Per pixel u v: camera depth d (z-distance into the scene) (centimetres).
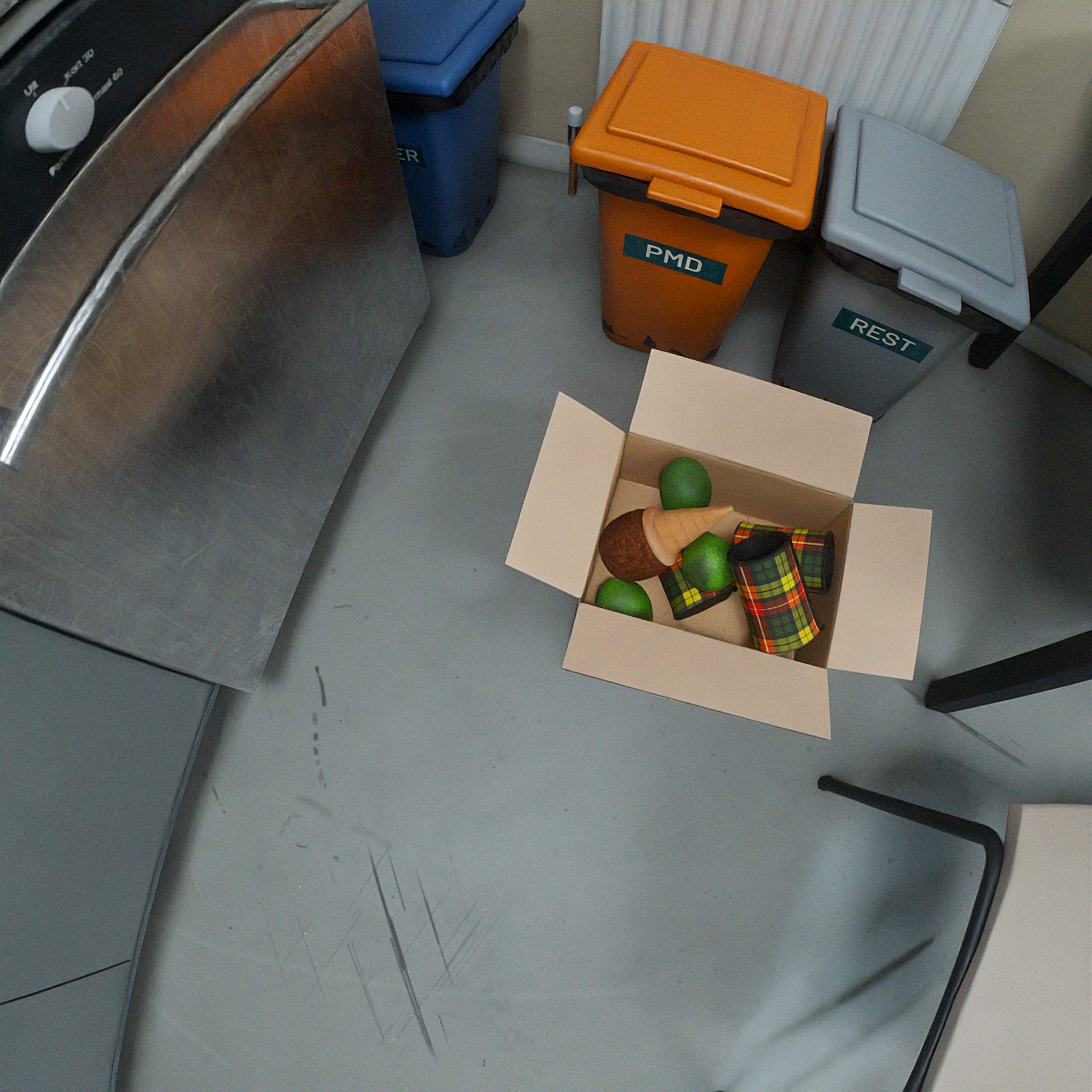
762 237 71.9
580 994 85.2
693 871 89.8
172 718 73.0
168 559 58.0
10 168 25.3
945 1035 44.6
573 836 91.2
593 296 112.9
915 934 86.1
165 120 35.9
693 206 67.4
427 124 82.2
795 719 74.9
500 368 109.1
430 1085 80.9
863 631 81.4
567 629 98.6
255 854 89.8
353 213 67.7
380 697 96.0
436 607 99.3
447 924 87.9
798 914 87.8
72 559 44.6
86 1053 59.5
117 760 62.9
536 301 112.6
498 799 92.5
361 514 102.9
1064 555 101.6
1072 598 99.6
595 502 86.1
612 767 93.7
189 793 91.8
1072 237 73.6
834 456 87.0
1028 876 47.2
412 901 88.7
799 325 90.5
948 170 68.2
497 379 108.6
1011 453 106.5
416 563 101.0
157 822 73.8
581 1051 82.8
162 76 33.5
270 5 38.4
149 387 47.6
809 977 85.1
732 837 91.0
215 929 86.5
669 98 69.5
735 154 66.9
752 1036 82.9
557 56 94.8
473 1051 82.7
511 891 89.2
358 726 94.9
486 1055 82.5
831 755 93.8
